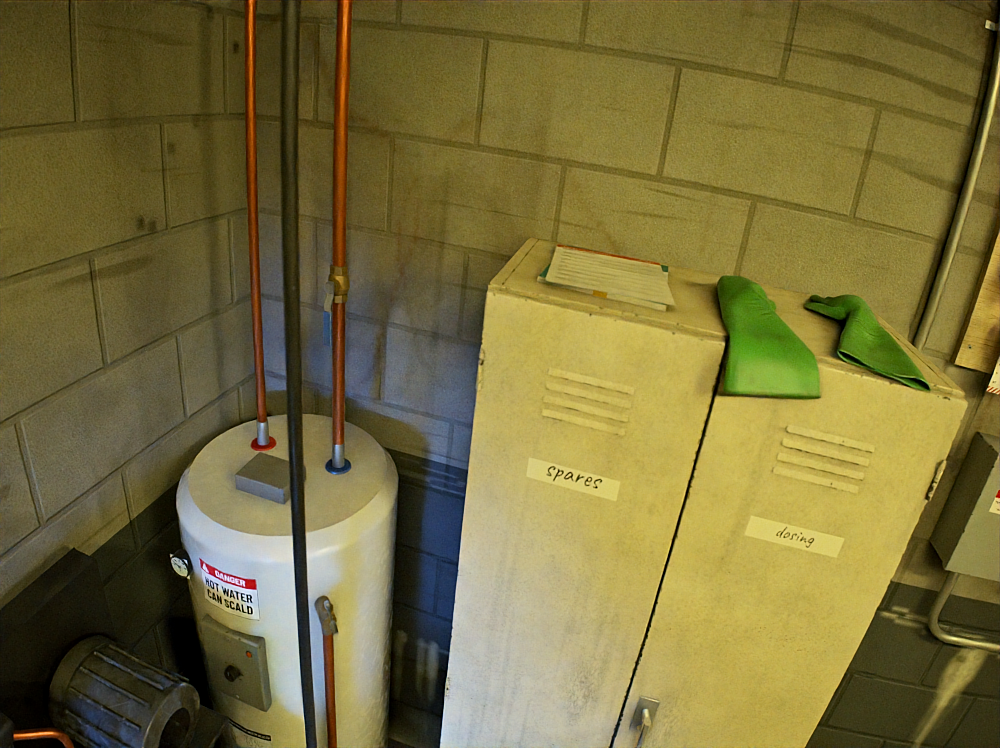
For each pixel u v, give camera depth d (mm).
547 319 859
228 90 1220
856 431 795
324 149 1300
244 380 1500
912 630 1326
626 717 1093
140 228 1053
